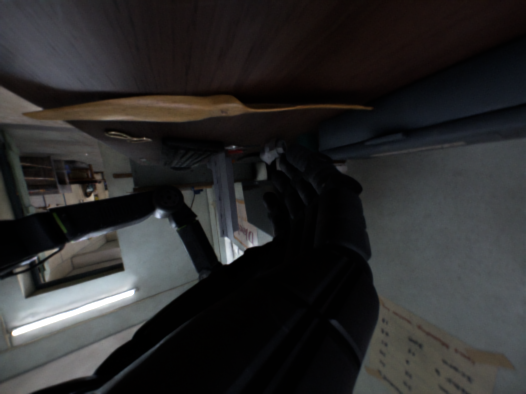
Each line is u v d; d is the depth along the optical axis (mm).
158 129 247
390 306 429
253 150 501
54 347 2047
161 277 2610
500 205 262
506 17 99
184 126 243
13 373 1890
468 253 299
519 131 136
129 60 109
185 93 155
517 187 247
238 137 332
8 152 1902
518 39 115
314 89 166
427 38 111
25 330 1875
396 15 92
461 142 185
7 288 1823
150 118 171
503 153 254
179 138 305
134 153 407
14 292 1851
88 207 370
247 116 224
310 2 81
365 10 88
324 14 88
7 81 120
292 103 194
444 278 331
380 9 88
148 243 2485
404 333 409
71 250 4462
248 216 831
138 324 2487
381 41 110
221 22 88
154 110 162
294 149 71
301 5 83
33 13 77
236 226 641
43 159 3412
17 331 1846
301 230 79
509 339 272
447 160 306
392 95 183
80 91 139
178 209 499
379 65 136
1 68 107
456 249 311
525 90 115
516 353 267
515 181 248
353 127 226
